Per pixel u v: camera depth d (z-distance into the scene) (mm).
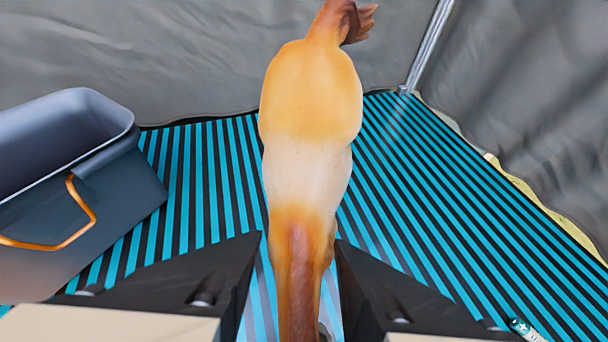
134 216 278
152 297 54
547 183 336
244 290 80
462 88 432
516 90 338
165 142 392
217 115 443
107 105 238
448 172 375
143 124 413
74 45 300
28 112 228
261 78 417
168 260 72
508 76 344
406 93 529
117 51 315
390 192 343
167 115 415
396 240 293
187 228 292
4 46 275
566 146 308
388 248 286
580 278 272
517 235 306
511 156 370
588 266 282
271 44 367
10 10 253
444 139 430
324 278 260
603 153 274
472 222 316
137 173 251
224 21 329
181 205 313
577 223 317
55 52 295
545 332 235
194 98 411
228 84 401
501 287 262
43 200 186
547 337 232
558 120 303
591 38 262
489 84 383
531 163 348
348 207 323
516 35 334
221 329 52
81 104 253
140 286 58
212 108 430
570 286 266
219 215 306
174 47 339
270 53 378
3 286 192
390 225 307
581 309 250
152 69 355
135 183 256
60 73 308
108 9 284
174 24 315
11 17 256
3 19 253
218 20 325
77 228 225
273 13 335
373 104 497
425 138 430
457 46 408
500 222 318
